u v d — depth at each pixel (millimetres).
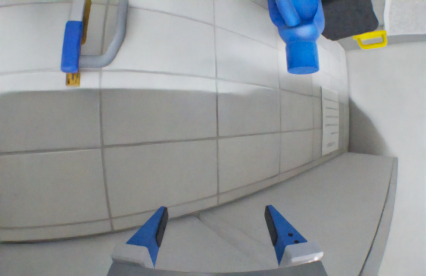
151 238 109
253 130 404
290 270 74
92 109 231
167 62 290
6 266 110
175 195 307
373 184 365
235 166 379
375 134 725
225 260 203
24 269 122
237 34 371
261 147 421
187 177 319
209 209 350
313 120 572
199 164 332
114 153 251
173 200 306
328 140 647
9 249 140
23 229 167
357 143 816
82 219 223
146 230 116
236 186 384
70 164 215
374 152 731
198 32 319
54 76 197
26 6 154
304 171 560
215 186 353
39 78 184
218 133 352
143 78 270
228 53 359
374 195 306
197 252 221
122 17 215
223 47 352
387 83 646
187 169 319
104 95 240
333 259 170
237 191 386
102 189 241
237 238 250
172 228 281
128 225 263
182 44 303
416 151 528
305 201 348
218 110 350
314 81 575
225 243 240
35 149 186
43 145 192
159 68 284
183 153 313
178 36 298
